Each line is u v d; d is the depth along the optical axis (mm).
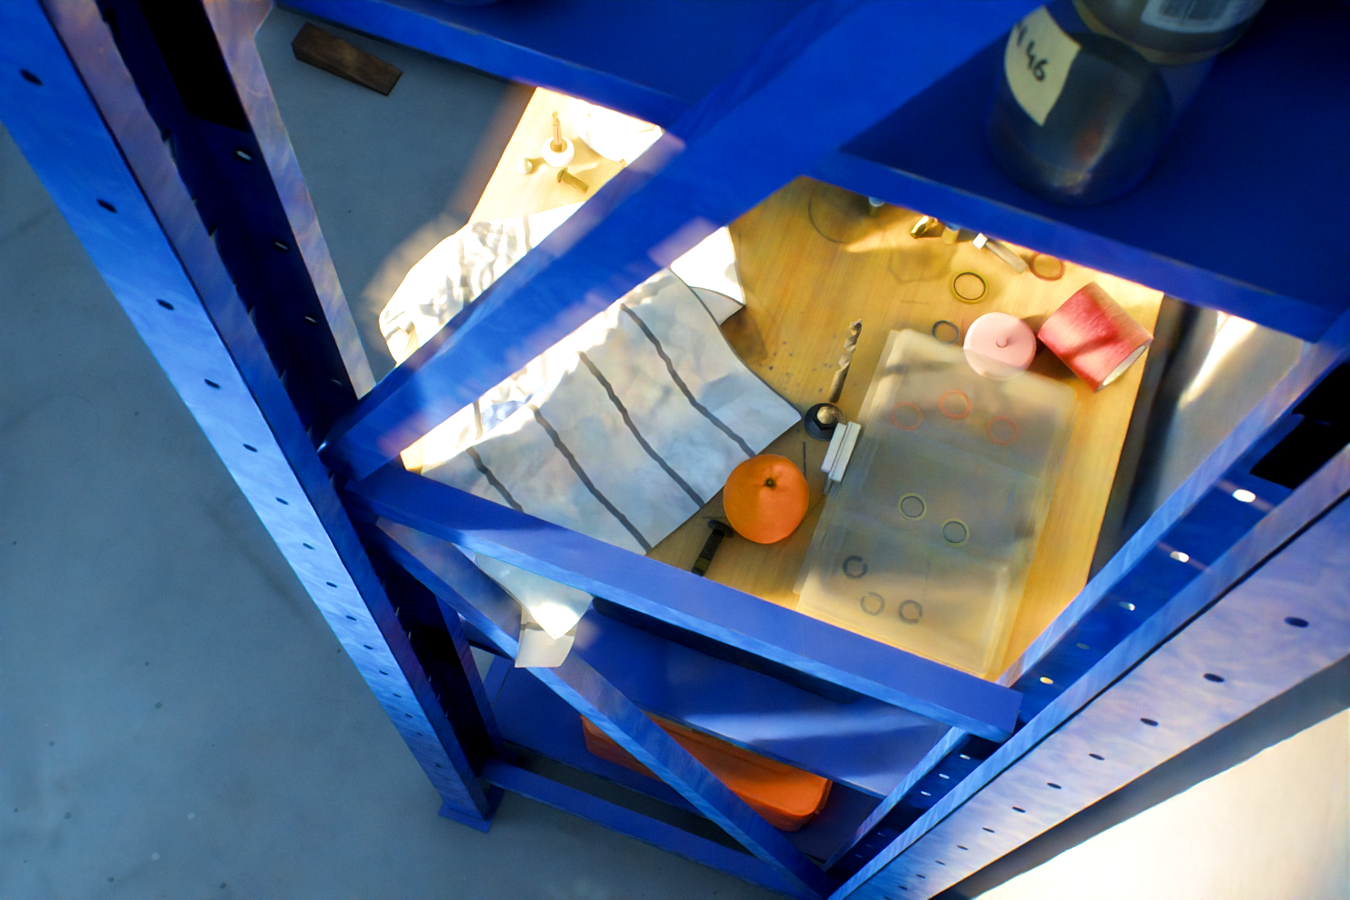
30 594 1875
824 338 1051
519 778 1655
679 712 1302
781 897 1763
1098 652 797
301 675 1848
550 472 982
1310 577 459
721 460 998
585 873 1765
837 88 375
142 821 1768
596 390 979
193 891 1738
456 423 1009
